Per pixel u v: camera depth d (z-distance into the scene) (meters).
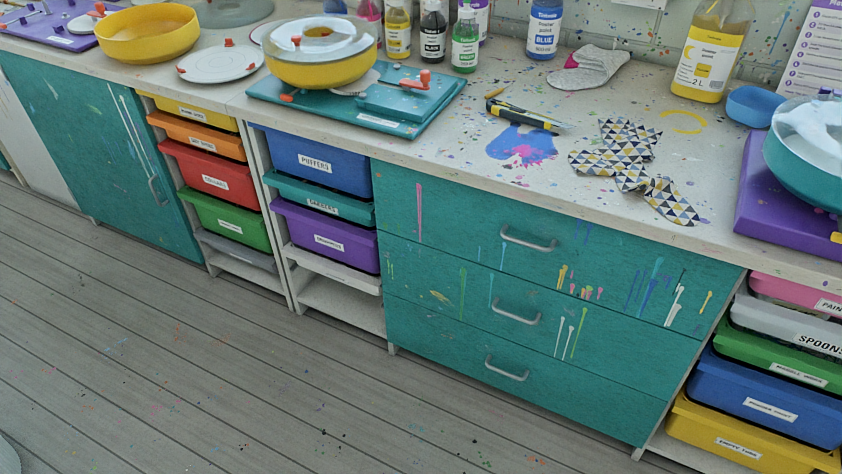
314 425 1.439
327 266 1.442
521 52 1.338
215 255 1.790
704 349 1.050
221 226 1.617
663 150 1.017
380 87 1.144
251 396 1.505
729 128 1.070
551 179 0.957
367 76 1.195
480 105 1.151
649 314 1.011
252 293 1.785
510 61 1.303
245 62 1.288
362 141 1.057
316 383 1.532
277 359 1.594
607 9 1.262
